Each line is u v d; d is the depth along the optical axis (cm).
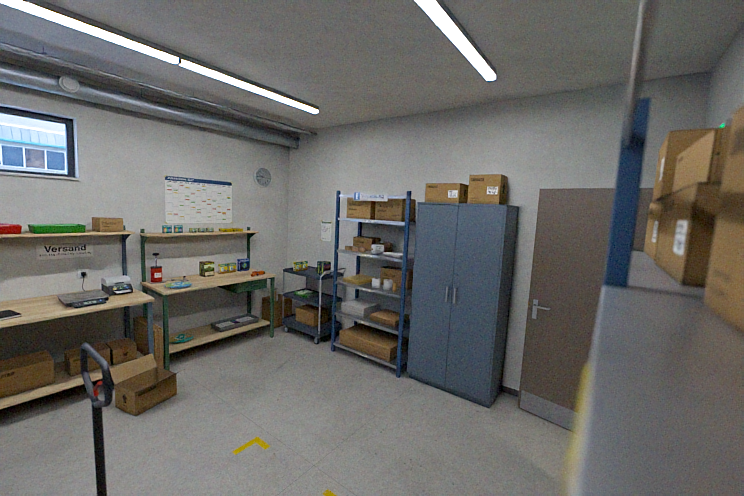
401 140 398.9
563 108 296.5
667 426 18.8
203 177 417.6
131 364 300.1
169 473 219.2
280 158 509.4
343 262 466.6
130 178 354.5
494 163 335.5
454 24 190.7
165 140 378.2
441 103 344.1
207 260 432.7
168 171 384.1
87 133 321.6
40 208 300.1
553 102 300.9
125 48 249.9
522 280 325.9
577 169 292.8
